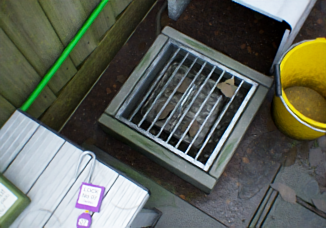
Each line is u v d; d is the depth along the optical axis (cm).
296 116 95.3
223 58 117.8
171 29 122.2
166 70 125.6
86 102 125.2
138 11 128.7
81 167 66.4
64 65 104.5
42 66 96.4
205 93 121.5
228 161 106.7
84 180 65.5
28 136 68.8
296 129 106.8
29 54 89.3
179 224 110.2
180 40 120.7
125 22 124.0
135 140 109.4
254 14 134.3
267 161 115.9
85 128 122.0
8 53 81.4
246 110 111.3
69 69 107.9
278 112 109.3
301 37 130.9
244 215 110.5
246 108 111.9
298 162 115.2
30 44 87.4
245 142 118.3
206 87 122.2
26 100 94.3
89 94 126.2
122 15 119.5
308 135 108.0
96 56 118.0
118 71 128.6
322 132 102.6
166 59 126.4
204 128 117.4
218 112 119.1
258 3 101.2
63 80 108.8
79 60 111.8
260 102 112.1
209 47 119.5
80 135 121.2
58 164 66.8
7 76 85.7
